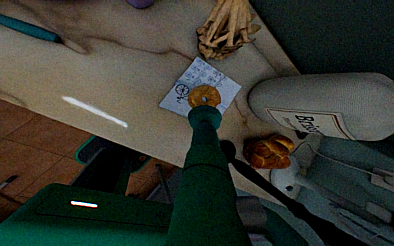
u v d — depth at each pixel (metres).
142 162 0.825
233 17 0.196
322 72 0.339
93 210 0.185
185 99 0.265
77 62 0.192
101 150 0.707
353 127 0.192
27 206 0.153
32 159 0.783
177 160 0.268
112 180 0.541
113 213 0.196
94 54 0.201
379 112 0.169
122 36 0.218
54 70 0.181
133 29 0.225
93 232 0.163
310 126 0.245
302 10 0.241
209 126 0.070
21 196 0.767
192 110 0.099
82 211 0.176
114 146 0.753
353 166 0.454
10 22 0.148
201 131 0.060
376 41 0.226
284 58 0.349
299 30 0.276
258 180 0.205
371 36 0.224
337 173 0.466
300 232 0.417
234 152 0.322
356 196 0.400
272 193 0.182
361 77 0.184
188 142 0.278
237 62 0.337
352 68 0.289
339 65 0.299
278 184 0.393
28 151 0.775
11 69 0.164
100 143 0.722
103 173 0.553
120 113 0.219
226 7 0.191
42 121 0.799
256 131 0.377
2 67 0.160
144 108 0.236
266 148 0.308
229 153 0.295
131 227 0.191
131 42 0.224
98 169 0.560
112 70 0.213
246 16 0.211
